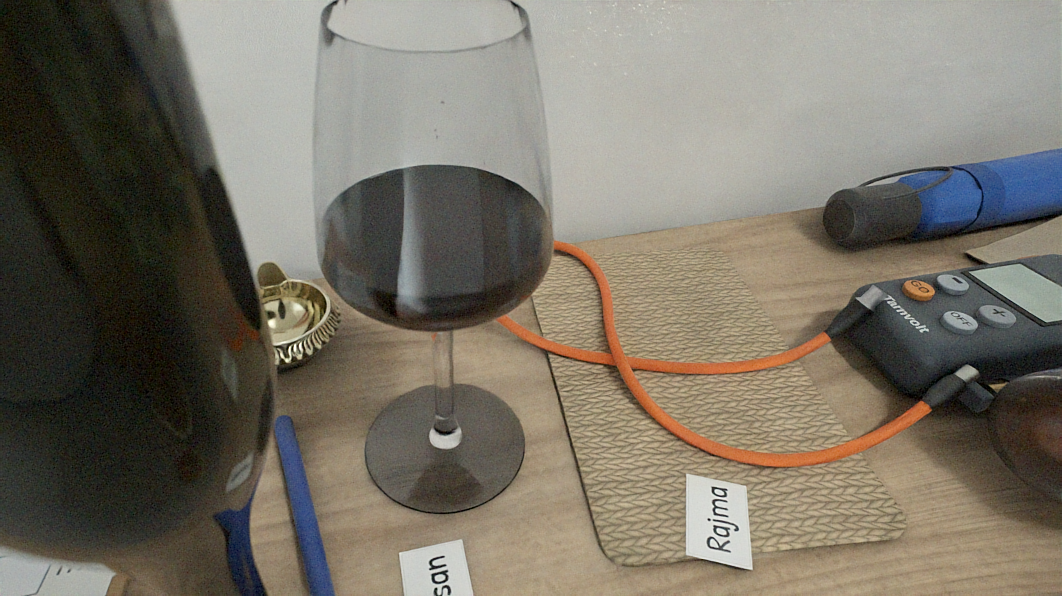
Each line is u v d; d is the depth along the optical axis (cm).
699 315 44.4
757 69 47.5
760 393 39.2
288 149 41.8
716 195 54.3
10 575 30.1
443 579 30.2
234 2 35.8
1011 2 50.2
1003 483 35.7
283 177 42.9
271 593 29.7
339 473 34.5
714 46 45.4
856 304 39.9
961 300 40.3
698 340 42.5
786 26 45.9
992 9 50.1
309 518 31.4
